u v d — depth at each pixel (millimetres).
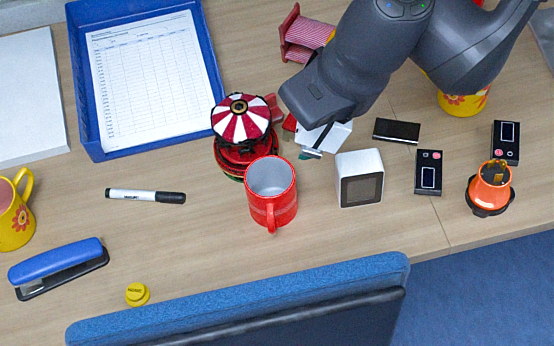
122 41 1411
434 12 826
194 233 1175
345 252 1137
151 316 858
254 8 1447
